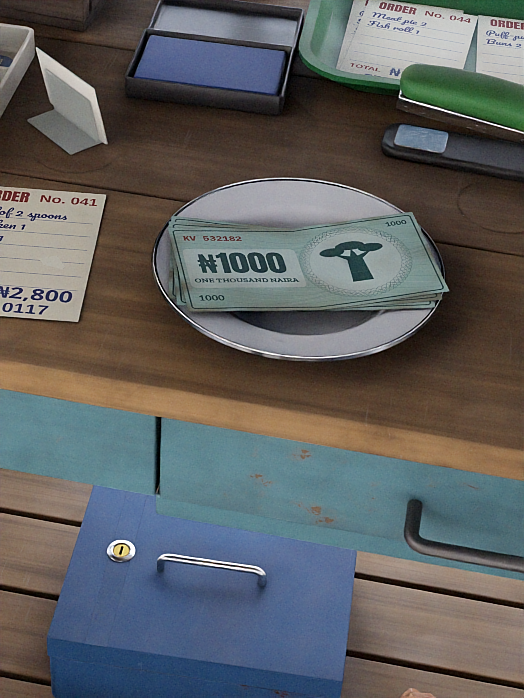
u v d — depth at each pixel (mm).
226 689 1206
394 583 1381
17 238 858
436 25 1082
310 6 1058
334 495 850
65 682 1230
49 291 821
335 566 1271
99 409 845
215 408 768
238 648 1197
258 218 872
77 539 1275
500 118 912
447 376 789
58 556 1372
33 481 1444
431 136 957
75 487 1441
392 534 862
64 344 789
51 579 1350
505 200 922
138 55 1011
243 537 1290
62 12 1045
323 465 835
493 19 1097
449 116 929
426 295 812
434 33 1073
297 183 891
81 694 1238
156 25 1060
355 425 758
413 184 930
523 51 1063
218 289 803
